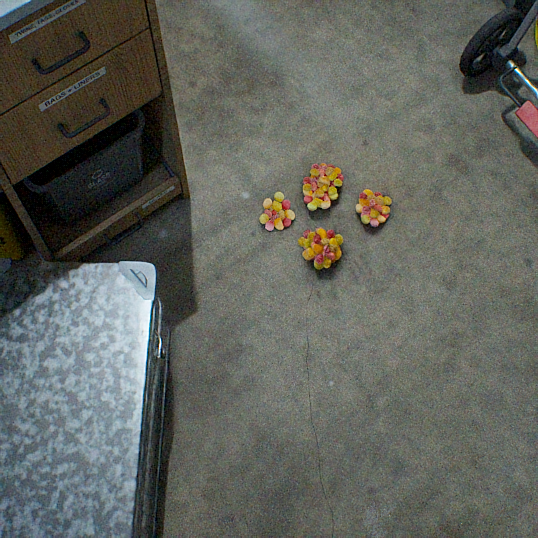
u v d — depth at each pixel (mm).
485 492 1902
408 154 2259
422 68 2373
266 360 2024
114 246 2143
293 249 2143
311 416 1970
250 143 2270
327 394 1992
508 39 2312
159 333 1854
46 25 1402
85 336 1678
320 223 2174
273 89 2341
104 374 1647
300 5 2460
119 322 1691
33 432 1600
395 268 2124
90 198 2031
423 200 2203
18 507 1544
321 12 2451
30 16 1364
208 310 2075
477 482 1911
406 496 1898
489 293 2098
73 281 1726
